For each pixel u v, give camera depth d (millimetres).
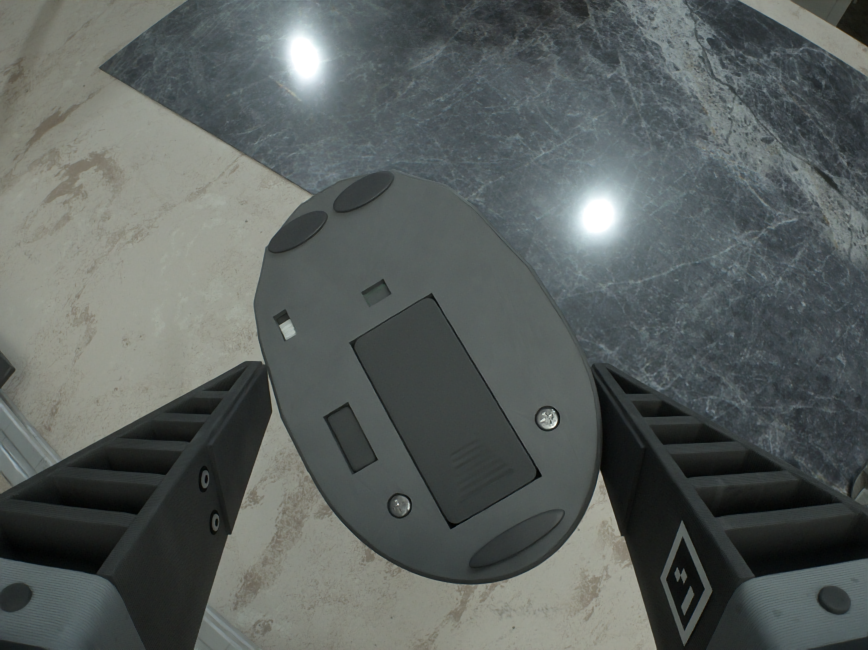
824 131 478
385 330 133
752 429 359
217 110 463
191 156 445
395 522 121
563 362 124
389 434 126
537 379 124
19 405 356
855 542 75
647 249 414
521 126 459
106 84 483
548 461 119
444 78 481
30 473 313
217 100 468
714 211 431
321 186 430
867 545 73
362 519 122
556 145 452
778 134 471
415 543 119
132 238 412
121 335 379
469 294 132
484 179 436
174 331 382
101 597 61
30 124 465
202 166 440
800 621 57
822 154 465
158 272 400
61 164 443
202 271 401
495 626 312
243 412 117
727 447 96
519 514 117
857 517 75
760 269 410
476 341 129
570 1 536
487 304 130
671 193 436
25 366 368
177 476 86
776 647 55
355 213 143
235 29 509
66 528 74
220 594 314
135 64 491
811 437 357
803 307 398
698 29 529
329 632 308
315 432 129
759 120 477
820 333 389
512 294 130
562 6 531
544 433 120
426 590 320
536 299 129
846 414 364
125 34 515
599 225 421
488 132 455
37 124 464
